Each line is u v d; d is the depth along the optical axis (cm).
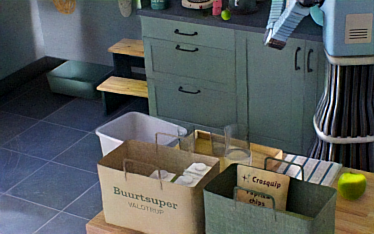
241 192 222.1
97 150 450.2
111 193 230.4
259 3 404.2
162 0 414.6
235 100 419.8
